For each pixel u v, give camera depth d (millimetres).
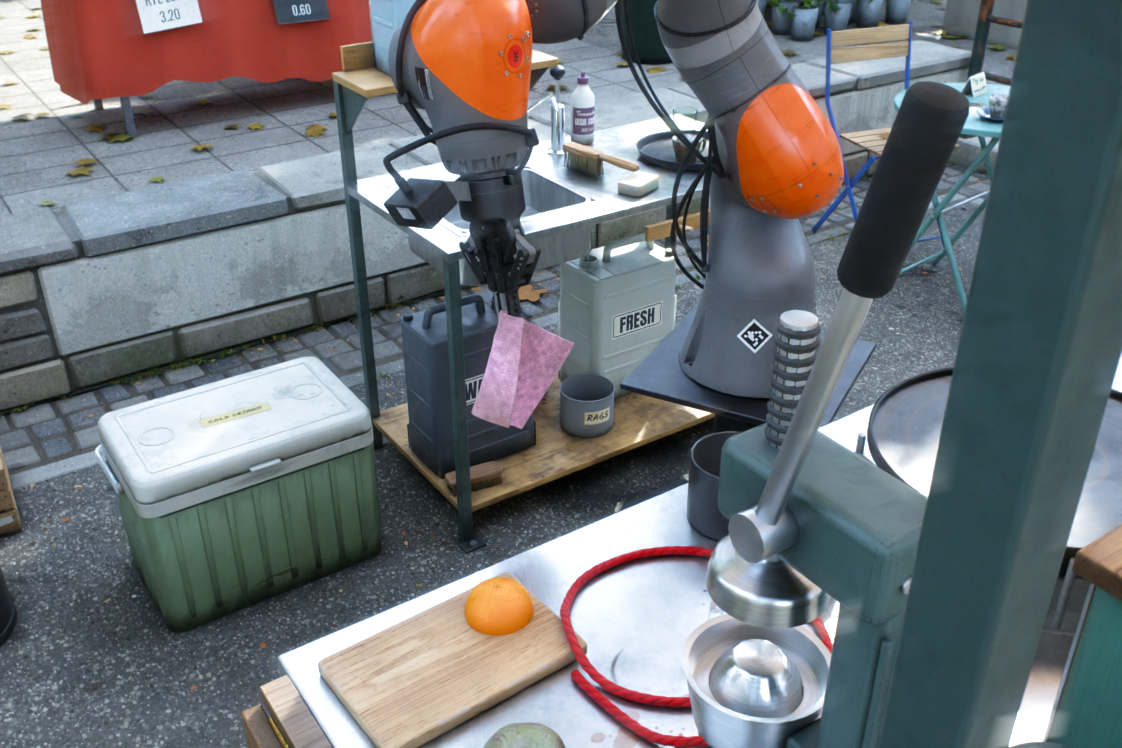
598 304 3008
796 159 1507
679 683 1114
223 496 2397
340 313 3860
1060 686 989
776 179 1524
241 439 2433
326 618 2537
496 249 1233
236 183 3663
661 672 1128
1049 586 314
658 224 2690
